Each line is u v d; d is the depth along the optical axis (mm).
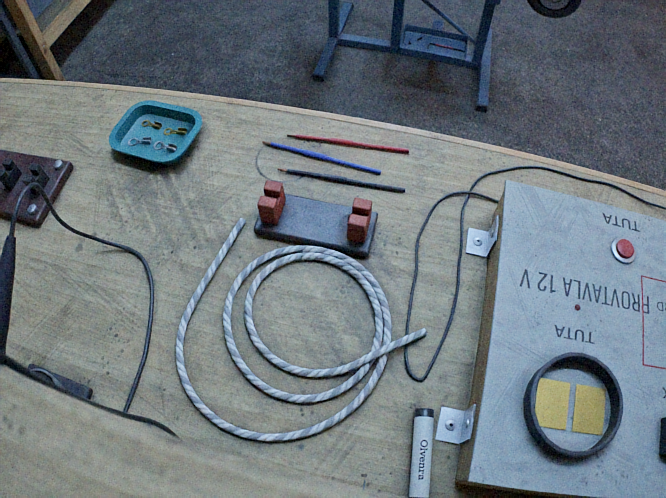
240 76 1915
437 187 539
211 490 143
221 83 1898
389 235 510
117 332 461
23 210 518
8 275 332
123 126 571
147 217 525
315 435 415
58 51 2079
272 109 601
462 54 1676
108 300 478
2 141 594
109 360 447
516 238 438
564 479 334
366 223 467
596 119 1804
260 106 603
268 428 418
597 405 360
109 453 148
